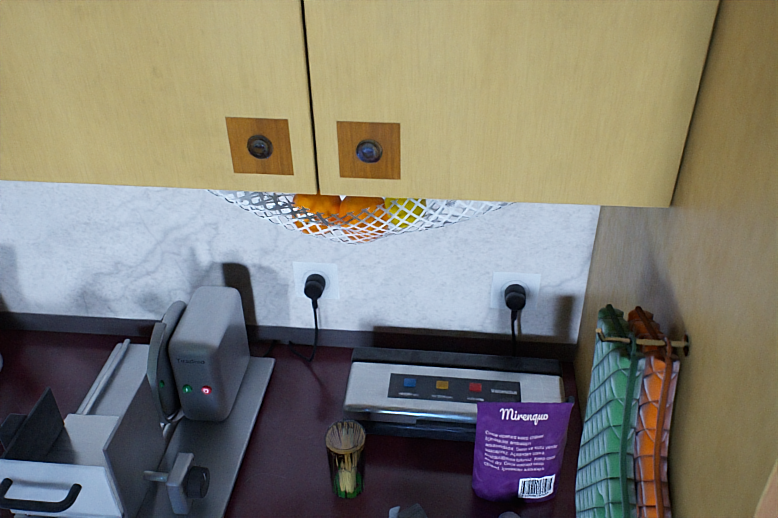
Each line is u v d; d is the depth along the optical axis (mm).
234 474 1170
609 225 1117
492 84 738
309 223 1037
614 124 750
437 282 1319
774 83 550
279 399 1326
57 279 1410
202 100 783
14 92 802
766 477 532
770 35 561
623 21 691
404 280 1324
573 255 1255
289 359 1409
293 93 767
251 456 1225
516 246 1257
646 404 742
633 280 951
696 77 714
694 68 709
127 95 789
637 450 764
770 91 556
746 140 599
